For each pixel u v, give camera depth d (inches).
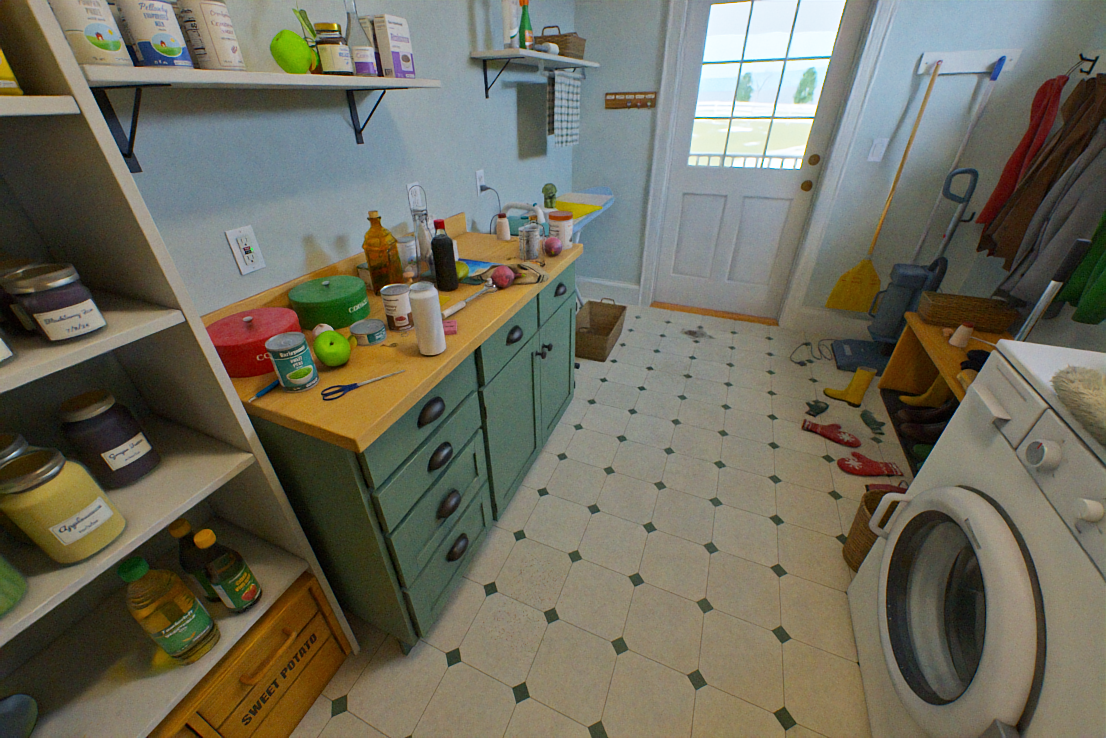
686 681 48.32
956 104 86.45
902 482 72.24
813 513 67.26
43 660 34.35
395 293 43.43
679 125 110.97
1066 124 69.10
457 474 48.25
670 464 76.77
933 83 84.46
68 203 26.76
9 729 30.48
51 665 34.03
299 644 43.26
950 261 98.92
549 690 47.83
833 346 108.24
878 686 44.05
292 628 41.08
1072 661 24.70
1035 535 28.94
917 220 97.74
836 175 99.31
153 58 28.04
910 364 90.11
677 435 83.28
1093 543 24.74
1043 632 27.27
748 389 95.78
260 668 39.38
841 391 91.12
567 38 85.44
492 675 49.18
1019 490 31.08
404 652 50.86
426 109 64.29
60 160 24.75
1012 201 77.13
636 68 105.29
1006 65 80.85
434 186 69.35
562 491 71.98
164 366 32.87
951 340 75.67
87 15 24.78
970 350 72.35
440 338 40.26
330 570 47.13
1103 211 62.35
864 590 51.05
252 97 41.85
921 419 82.85
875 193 98.42
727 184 113.07
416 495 41.39
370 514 36.81
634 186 118.76
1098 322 59.62
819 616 54.03
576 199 104.73
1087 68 74.09
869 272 101.50
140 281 27.89
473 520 55.22
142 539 28.00
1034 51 79.19
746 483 72.70
